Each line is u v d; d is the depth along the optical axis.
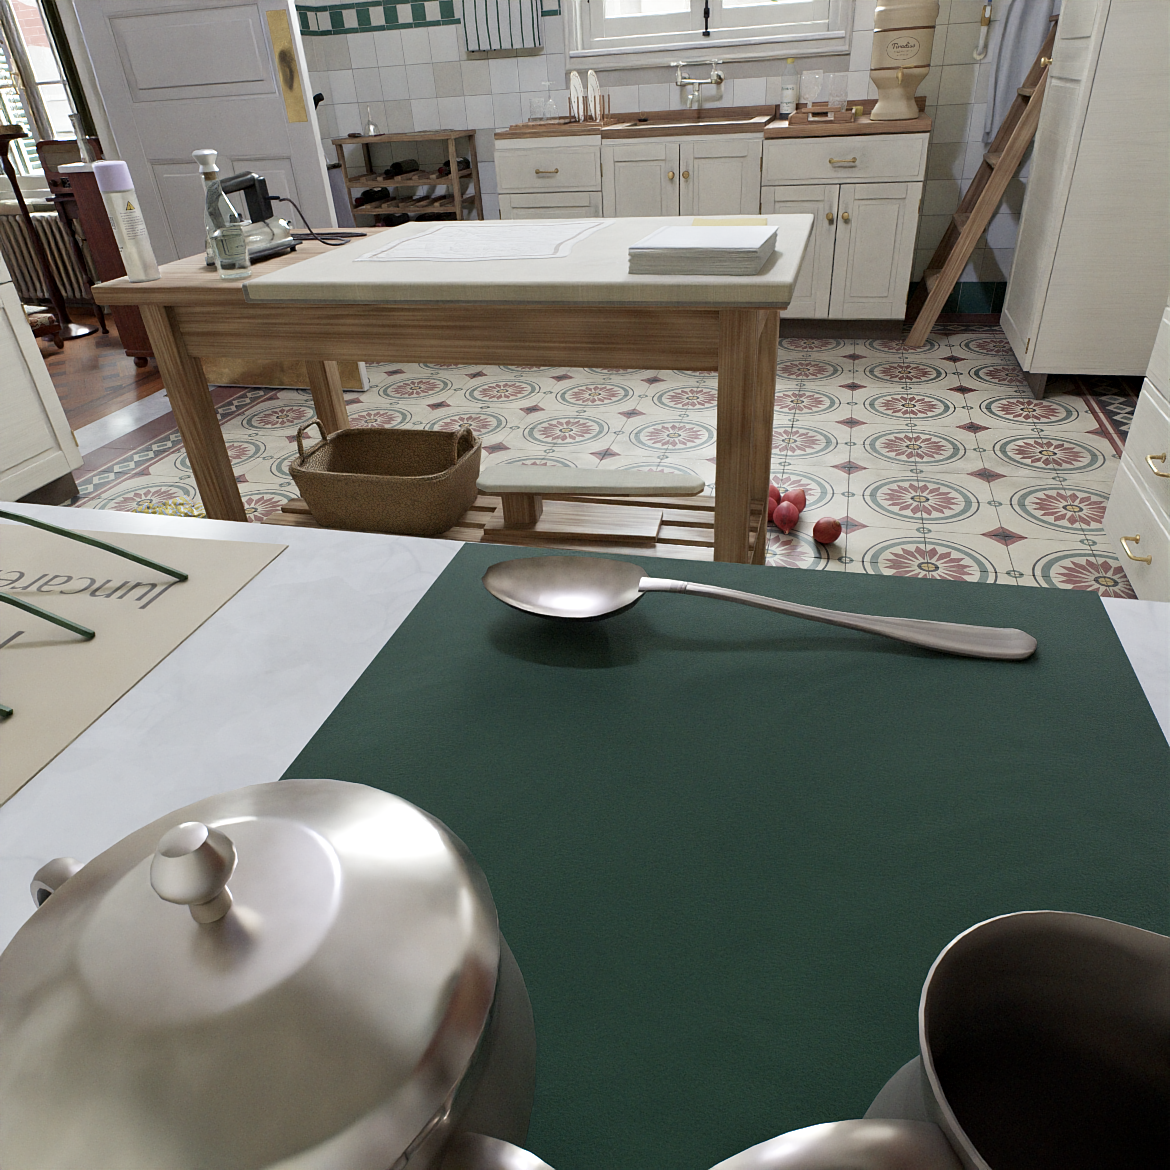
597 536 1.884
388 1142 0.133
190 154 3.264
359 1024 0.139
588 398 3.377
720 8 3.847
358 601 0.445
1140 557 1.702
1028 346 2.988
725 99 3.941
